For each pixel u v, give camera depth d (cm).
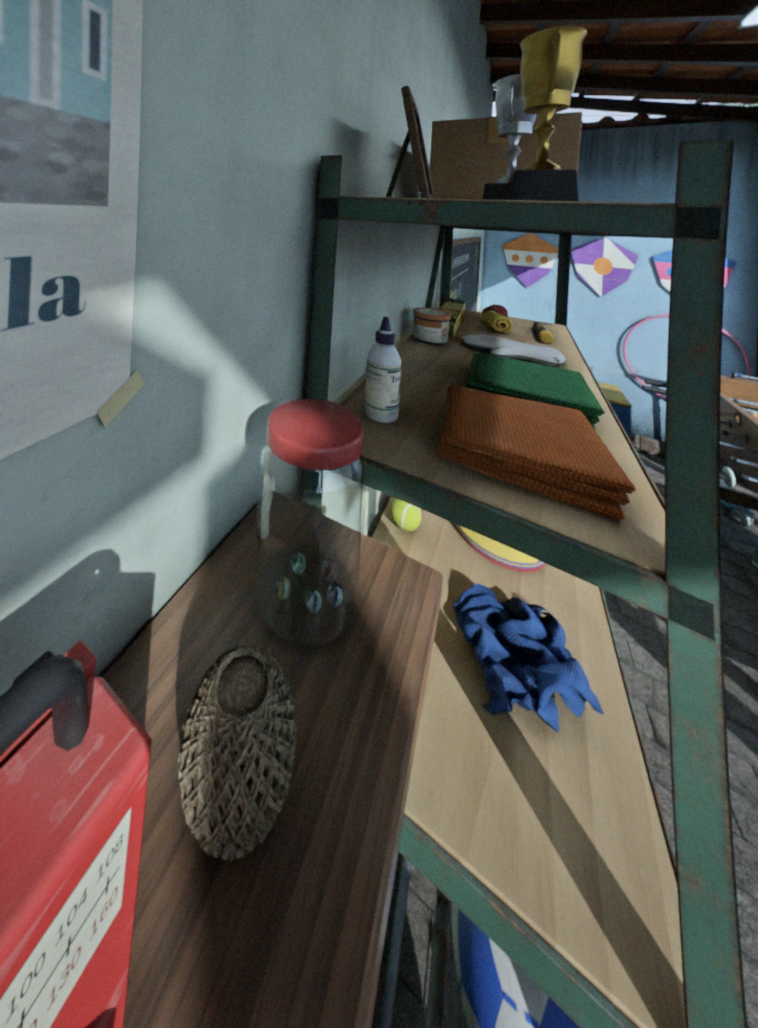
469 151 90.7
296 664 33.3
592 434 57.6
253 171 46.0
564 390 72.8
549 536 44.1
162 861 24.2
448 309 136.9
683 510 39.3
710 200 38.8
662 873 49.9
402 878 103.1
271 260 50.4
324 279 57.6
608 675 68.0
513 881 47.8
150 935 22.2
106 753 18.0
